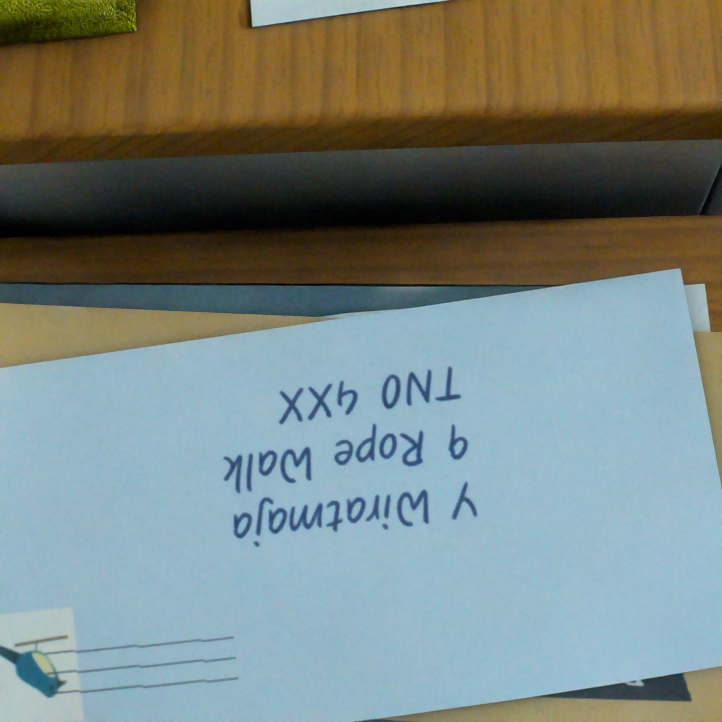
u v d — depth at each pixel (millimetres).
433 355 372
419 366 371
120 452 368
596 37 350
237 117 348
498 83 347
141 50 355
